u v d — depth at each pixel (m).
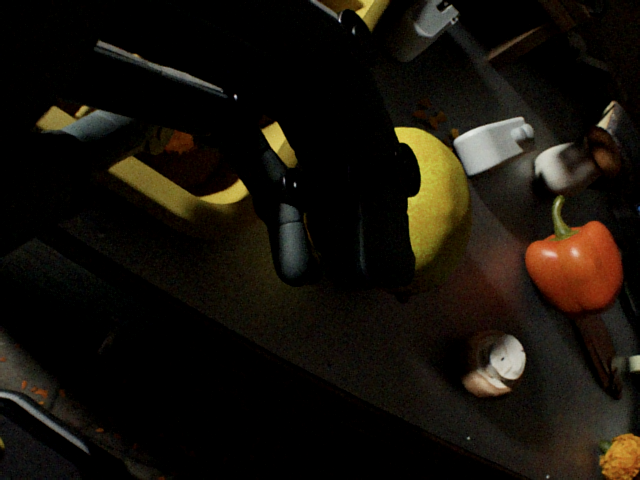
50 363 0.784
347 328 0.225
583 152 0.336
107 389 0.841
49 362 0.783
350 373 0.221
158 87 0.088
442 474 1.185
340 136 0.094
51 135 0.079
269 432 1.031
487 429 0.275
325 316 0.219
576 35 0.433
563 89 0.509
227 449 0.963
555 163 0.358
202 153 0.195
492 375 0.244
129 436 0.846
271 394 0.942
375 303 0.239
